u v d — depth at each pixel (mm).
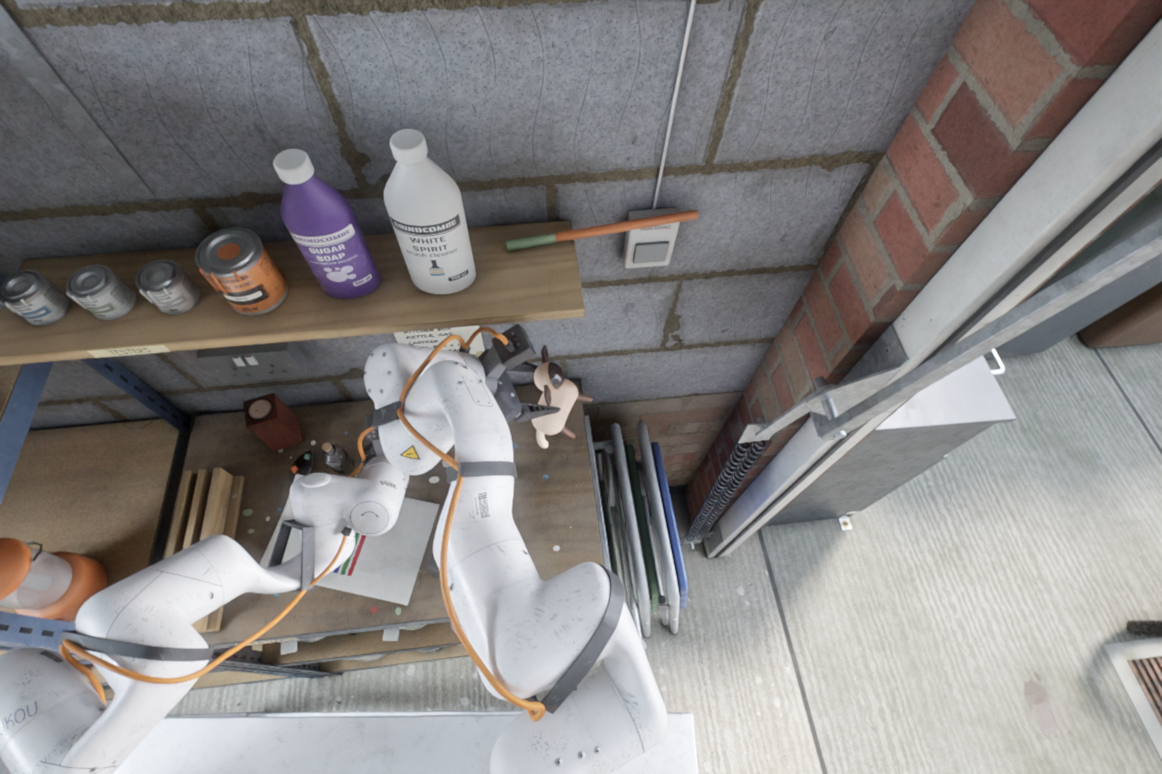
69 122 611
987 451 2132
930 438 1370
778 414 1193
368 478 869
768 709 1718
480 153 706
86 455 1122
